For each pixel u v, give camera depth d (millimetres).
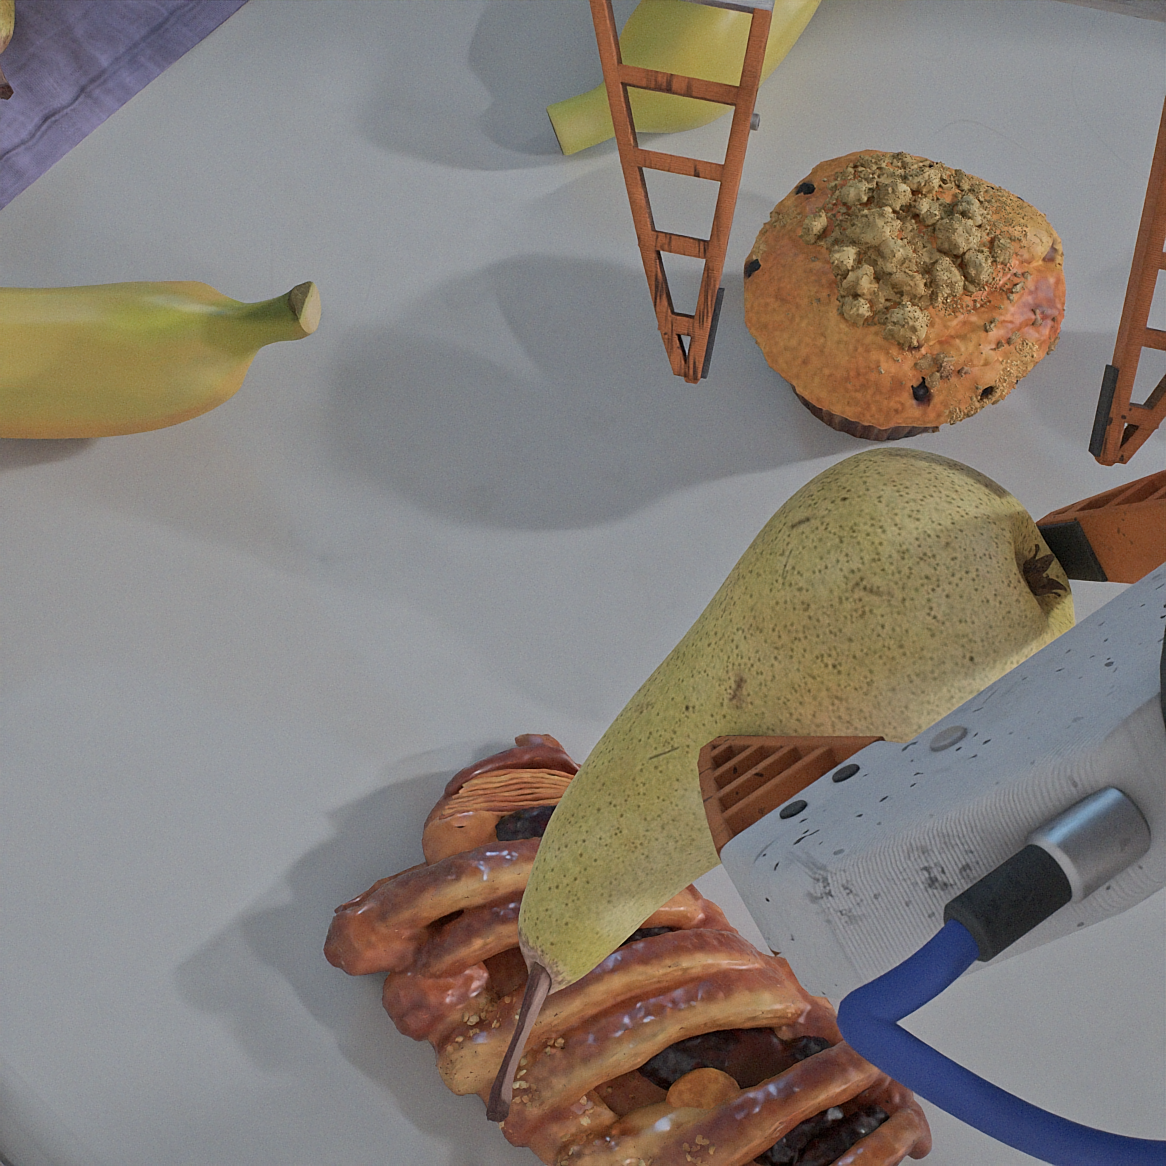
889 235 670
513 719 679
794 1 732
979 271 670
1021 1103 341
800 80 759
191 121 747
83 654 682
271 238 733
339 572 693
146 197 737
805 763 422
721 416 715
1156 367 726
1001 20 770
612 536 700
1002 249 674
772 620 464
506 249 734
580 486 705
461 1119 637
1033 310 676
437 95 753
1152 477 477
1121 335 471
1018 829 358
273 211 736
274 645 685
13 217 733
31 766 669
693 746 479
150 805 666
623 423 713
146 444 706
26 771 669
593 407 715
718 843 405
